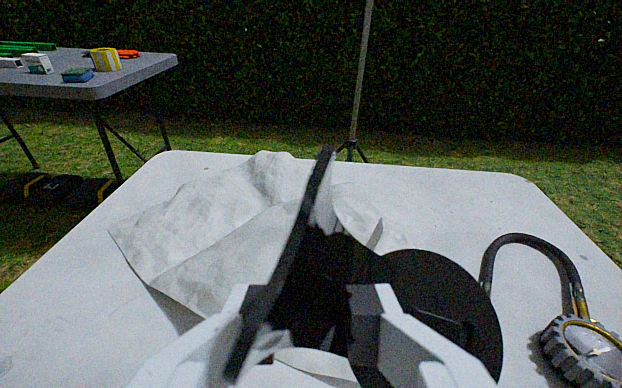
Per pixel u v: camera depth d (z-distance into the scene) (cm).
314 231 6.4
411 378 7.0
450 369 5.8
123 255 36.2
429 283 11.6
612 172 206.7
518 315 31.3
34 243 132.4
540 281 35.1
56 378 24.8
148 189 48.0
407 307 11.1
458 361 6.0
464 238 40.9
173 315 29.9
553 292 33.9
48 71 103.5
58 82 95.8
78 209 151.2
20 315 29.3
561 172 204.1
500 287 34.2
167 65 133.0
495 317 11.5
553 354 26.8
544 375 26.4
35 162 181.7
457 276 12.0
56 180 162.6
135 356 26.5
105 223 40.9
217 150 213.4
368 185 51.2
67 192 159.4
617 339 26.5
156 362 6.0
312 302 8.1
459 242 40.2
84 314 29.6
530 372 26.5
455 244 39.8
